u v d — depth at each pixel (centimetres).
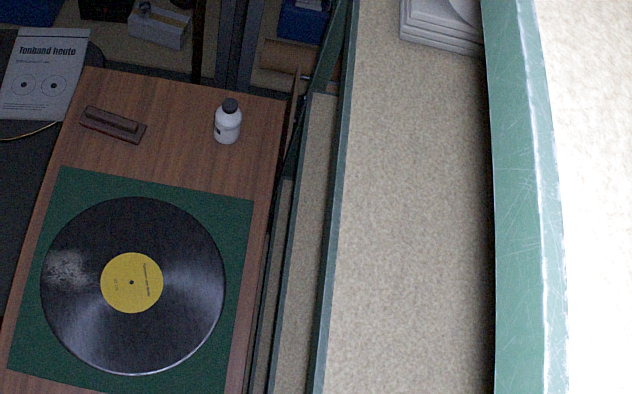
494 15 25.3
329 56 103.9
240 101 108.7
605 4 24.4
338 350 53.4
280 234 139.2
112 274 89.5
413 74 69.6
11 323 83.0
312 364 54.1
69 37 148.4
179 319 88.7
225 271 93.7
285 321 91.9
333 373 52.3
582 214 18.7
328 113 110.8
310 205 101.7
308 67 184.6
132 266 90.8
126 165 98.7
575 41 22.6
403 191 62.1
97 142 99.4
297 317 92.6
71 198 93.7
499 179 22.2
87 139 99.3
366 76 68.0
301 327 92.0
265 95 215.9
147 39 199.1
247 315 91.6
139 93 105.3
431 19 67.3
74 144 98.4
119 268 90.2
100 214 93.4
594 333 16.9
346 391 51.8
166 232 94.4
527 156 20.2
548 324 16.8
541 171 19.3
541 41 22.2
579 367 16.3
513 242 20.1
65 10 199.5
